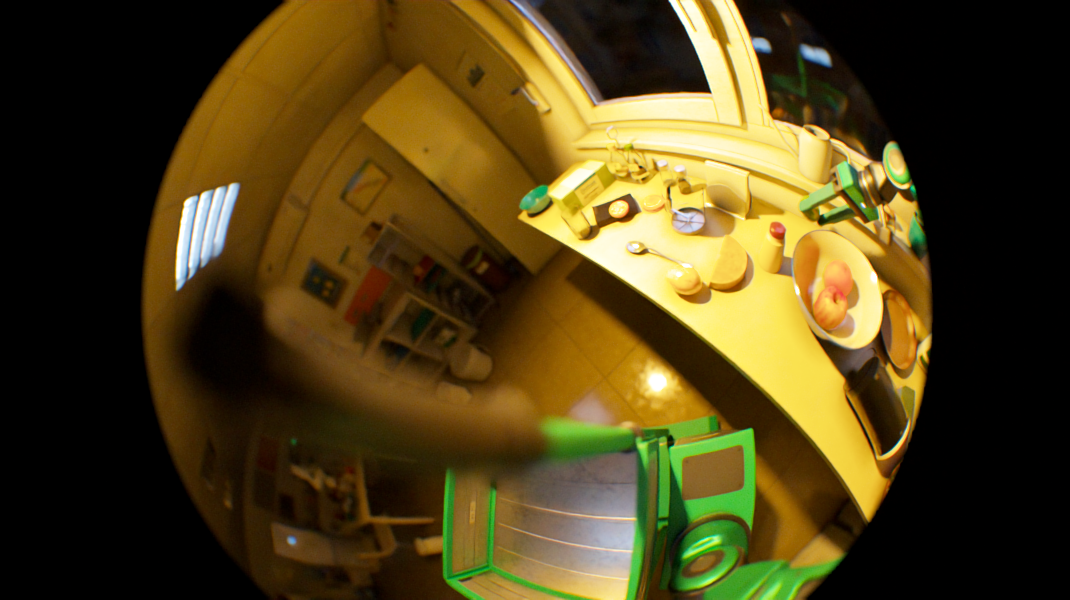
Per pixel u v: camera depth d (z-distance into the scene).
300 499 1.570
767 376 0.250
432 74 0.901
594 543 0.307
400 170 1.615
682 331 1.177
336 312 1.936
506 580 0.303
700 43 0.170
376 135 1.312
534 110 0.838
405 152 1.156
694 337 1.114
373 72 0.889
